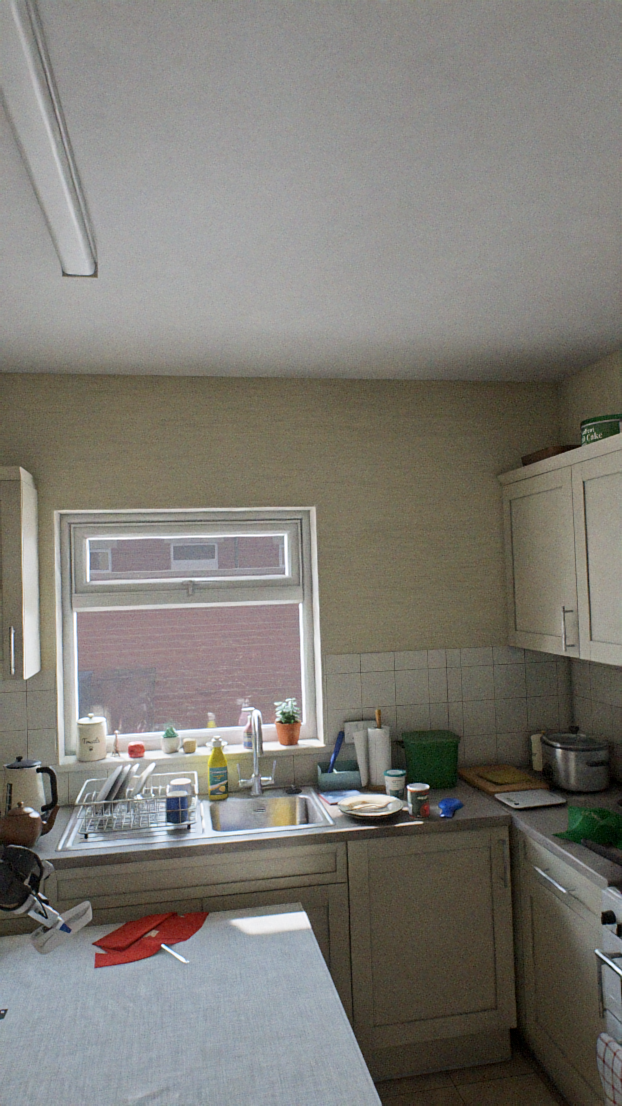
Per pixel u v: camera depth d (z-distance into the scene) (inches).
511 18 45.64
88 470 117.97
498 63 49.62
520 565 124.61
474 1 44.19
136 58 48.03
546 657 130.29
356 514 125.56
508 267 82.72
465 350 112.75
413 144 58.59
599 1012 80.77
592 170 63.27
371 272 82.85
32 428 116.72
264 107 53.42
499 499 130.34
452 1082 100.86
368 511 125.96
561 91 52.73
